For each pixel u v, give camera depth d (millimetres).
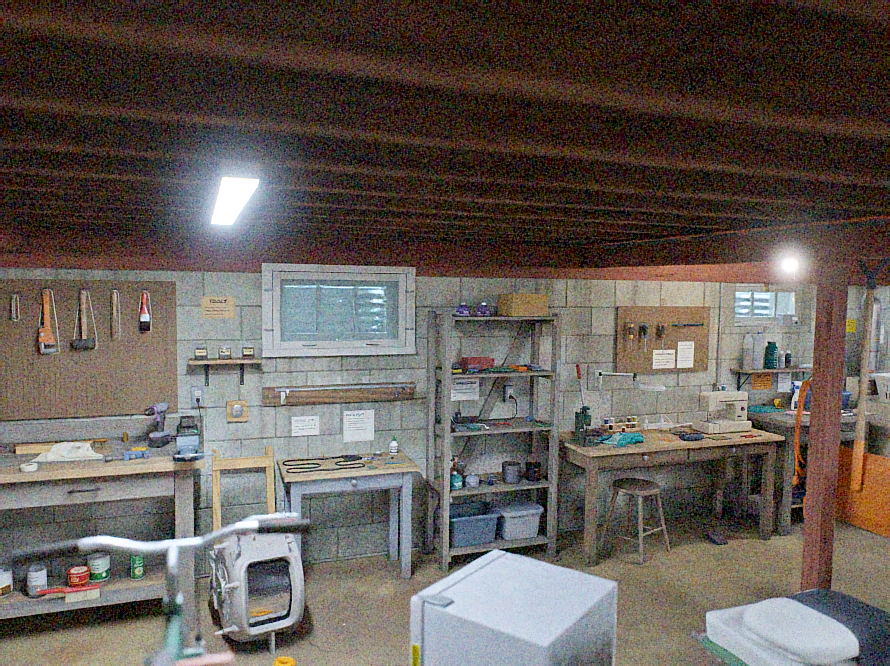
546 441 4861
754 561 4483
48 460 3327
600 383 4929
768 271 5454
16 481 3098
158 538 3995
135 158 1906
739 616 2696
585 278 4870
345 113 1300
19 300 3636
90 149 1512
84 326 3707
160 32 816
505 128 1417
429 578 4147
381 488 4068
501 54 970
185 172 1954
